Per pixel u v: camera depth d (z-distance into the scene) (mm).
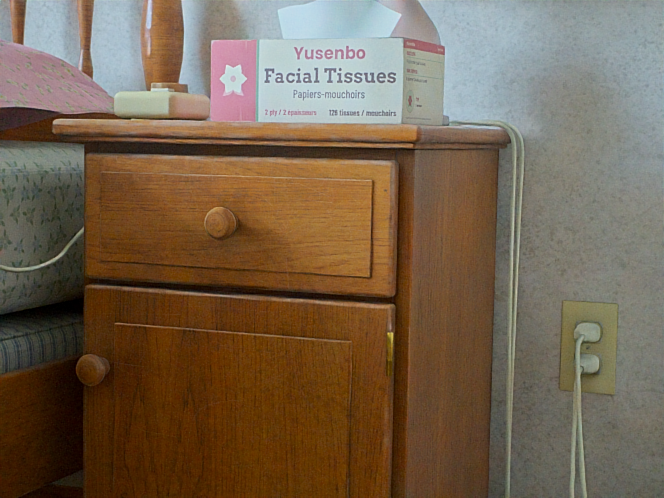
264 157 1339
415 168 1304
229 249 1354
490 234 1609
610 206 1605
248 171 1342
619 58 1587
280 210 1330
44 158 1499
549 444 1655
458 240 1470
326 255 1315
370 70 1289
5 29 1901
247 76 1348
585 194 1615
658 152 1579
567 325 1630
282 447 1349
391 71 1280
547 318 1644
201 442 1383
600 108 1600
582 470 1523
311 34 1384
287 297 1342
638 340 1605
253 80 1345
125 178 1392
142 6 1817
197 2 1786
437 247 1392
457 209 1460
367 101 1293
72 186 1535
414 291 1322
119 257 1402
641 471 1616
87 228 1417
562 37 1610
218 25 1777
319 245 1317
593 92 1602
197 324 1377
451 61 1663
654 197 1585
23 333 1479
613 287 1611
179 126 1347
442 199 1401
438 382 1422
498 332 1668
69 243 1486
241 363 1359
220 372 1368
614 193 1602
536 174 1635
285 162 1327
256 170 1339
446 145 1369
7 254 1420
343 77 1302
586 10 1597
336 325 1320
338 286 1316
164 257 1382
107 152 1426
